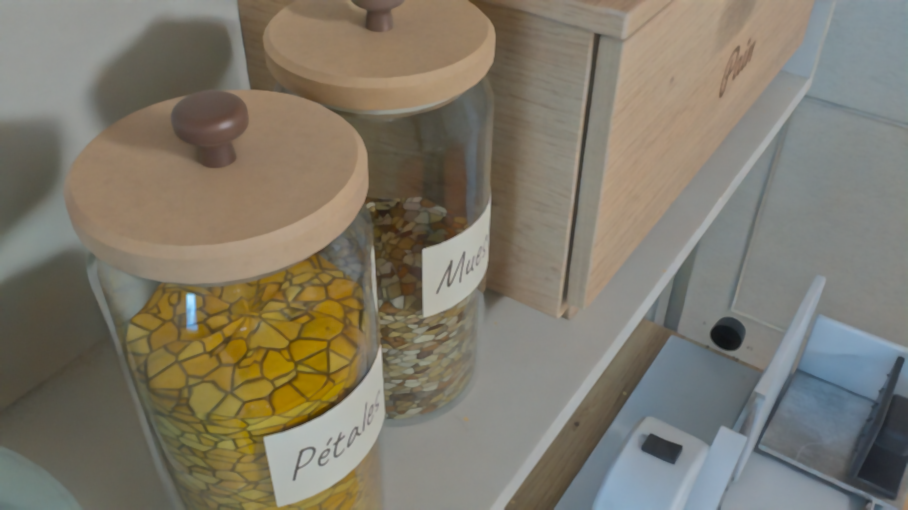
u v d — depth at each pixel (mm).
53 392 515
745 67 634
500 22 435
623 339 572
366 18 390
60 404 507
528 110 455
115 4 468
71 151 479
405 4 413
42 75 447
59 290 507
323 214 286
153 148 313
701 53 520
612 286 595
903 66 1659
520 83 449
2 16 417
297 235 279
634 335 1121
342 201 292
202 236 274
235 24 547
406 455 482
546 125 454
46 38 441
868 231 1879
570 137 449
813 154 1856
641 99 455
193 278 274
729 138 746
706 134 608
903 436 850
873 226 1866
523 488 937
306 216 282
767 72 709
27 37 432
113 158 307
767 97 803
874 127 1752
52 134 464
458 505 458
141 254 271
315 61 366
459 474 473
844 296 1998
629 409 1001
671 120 519
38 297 496
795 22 732
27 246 477
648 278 602
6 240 464
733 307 2195
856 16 1659
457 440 491
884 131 1745
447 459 481
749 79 661
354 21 398
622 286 595
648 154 504
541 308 531
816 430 928
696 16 484
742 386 1031
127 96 497
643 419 715
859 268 1938
